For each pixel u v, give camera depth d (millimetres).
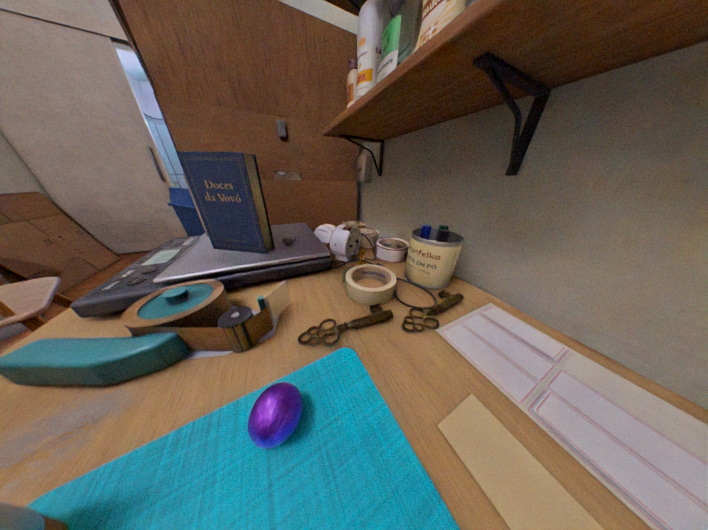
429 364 208
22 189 1409
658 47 168
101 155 1599
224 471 128
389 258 456
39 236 1328
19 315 581
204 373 192
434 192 457
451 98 282
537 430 155
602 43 165
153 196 1858
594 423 160
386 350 224
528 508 117
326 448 140
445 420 159
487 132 329
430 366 206
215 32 426
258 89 509
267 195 639
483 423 158
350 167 734
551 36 159
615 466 134
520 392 182
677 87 176
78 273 1439
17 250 1193
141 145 1679
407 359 214
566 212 258
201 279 281
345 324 248
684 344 196
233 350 211
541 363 213
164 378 187
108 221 1788
